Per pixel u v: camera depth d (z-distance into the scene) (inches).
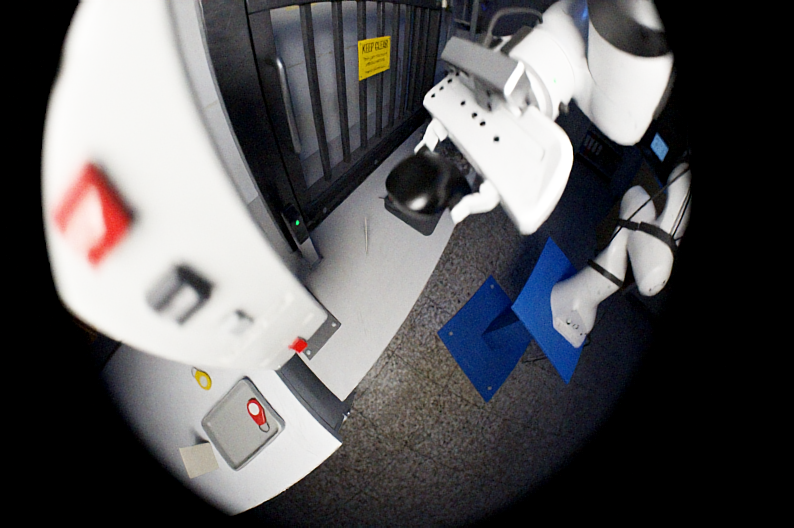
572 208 43.92
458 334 27.51
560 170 3.68
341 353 11.93
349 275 16.47
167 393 4.04
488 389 18.96
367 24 25.15
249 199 21.67
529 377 18.01
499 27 74.10
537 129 4.62
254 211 21.06
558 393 12.28
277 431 5.32
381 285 15.82
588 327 7.75
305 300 5.04
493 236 41.38
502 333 21.26
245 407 5.95
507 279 33.55
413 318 31.02
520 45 5.13
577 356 7.59
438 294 33.75
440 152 27.92
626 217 5.87
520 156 5.00
